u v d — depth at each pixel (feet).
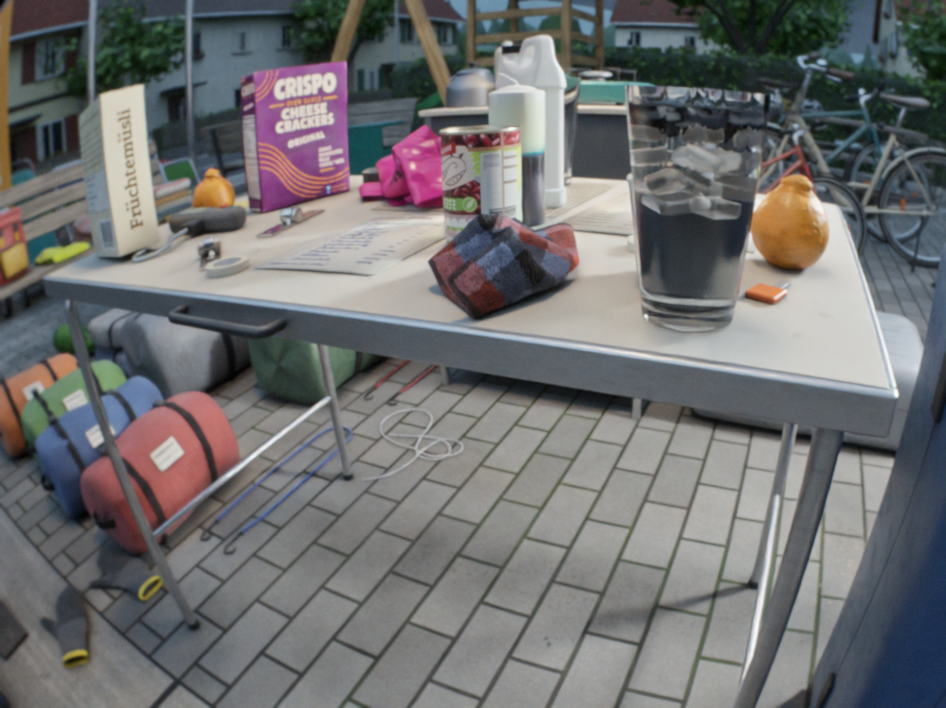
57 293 1.958
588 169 4.666
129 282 1.725
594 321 1.303
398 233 2.007
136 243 2.015
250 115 2.411
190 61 14.539
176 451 3.735
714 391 1.141
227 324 1.423
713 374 1.127
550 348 1.220
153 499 3.448
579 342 1.213
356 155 13.340
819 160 10.097
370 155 13.221
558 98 2.153
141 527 2.658
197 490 3.948
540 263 1.450
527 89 1.890
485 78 4.863
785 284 1.516
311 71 2.520
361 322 1.358
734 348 1.185
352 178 3.450
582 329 1.263
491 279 1.311
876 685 1.650
